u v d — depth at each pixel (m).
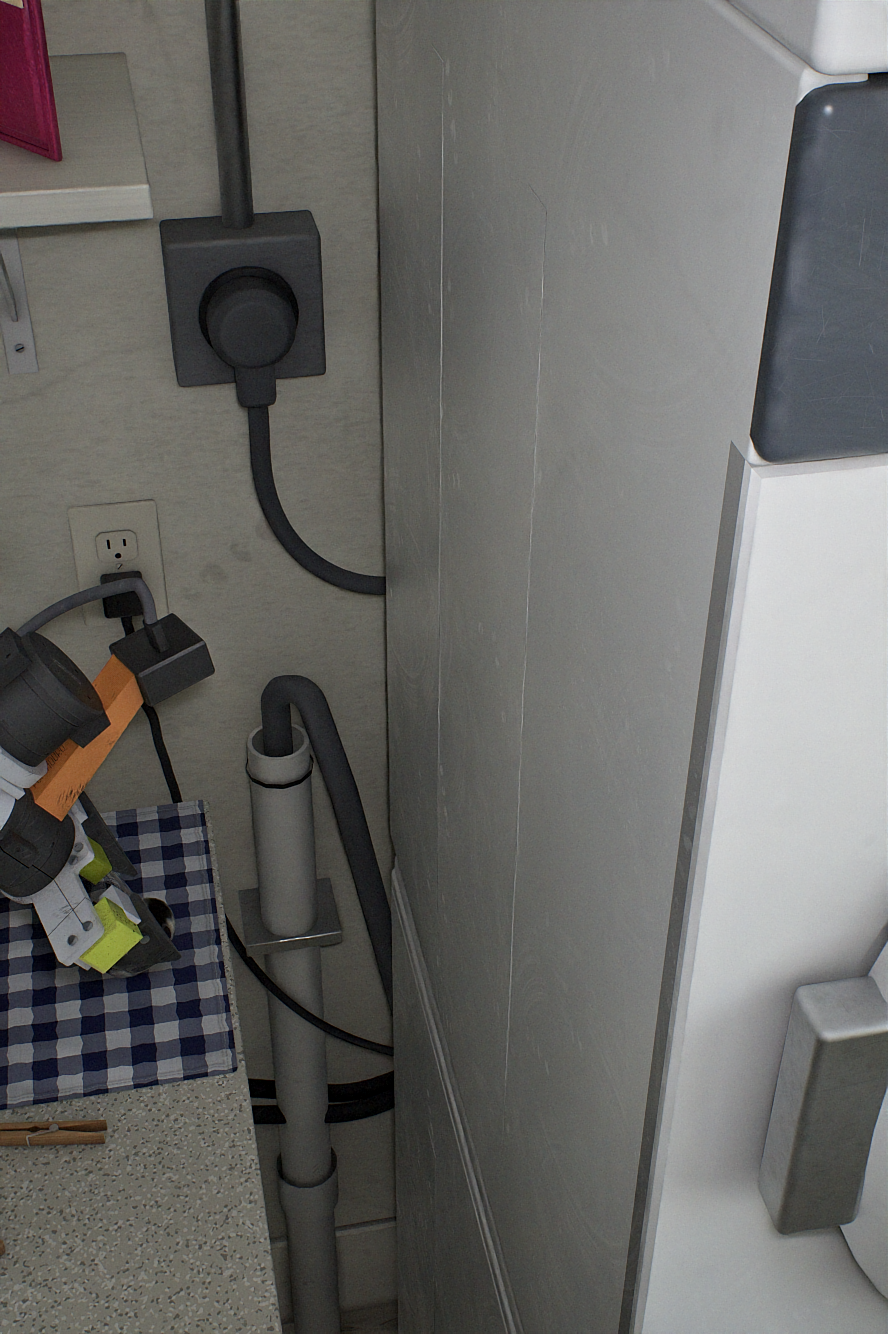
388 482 1.144
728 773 0.527
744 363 0.457
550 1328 0.919
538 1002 0.844
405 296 0.987
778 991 0.599
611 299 0.574
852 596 0.493
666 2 0.486
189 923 1.270
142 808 1.379
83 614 1.338
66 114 0.986
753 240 0.441
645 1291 0.703
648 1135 0.659
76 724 0.838
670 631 0.552
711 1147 0.649
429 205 0.880
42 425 1.236
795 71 0.404
